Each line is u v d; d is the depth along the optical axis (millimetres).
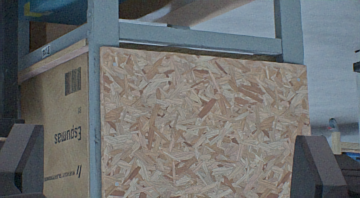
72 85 2290
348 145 7170
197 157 2210
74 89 2279
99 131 2125
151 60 2201
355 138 8289
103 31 2175
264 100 2323
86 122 2209
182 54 2241
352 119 7225
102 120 2122
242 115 2287
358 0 4013
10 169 214
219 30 4458
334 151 7093
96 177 2103
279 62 2402
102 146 2112
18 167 215
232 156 2253
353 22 4371
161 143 2173
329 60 5157
